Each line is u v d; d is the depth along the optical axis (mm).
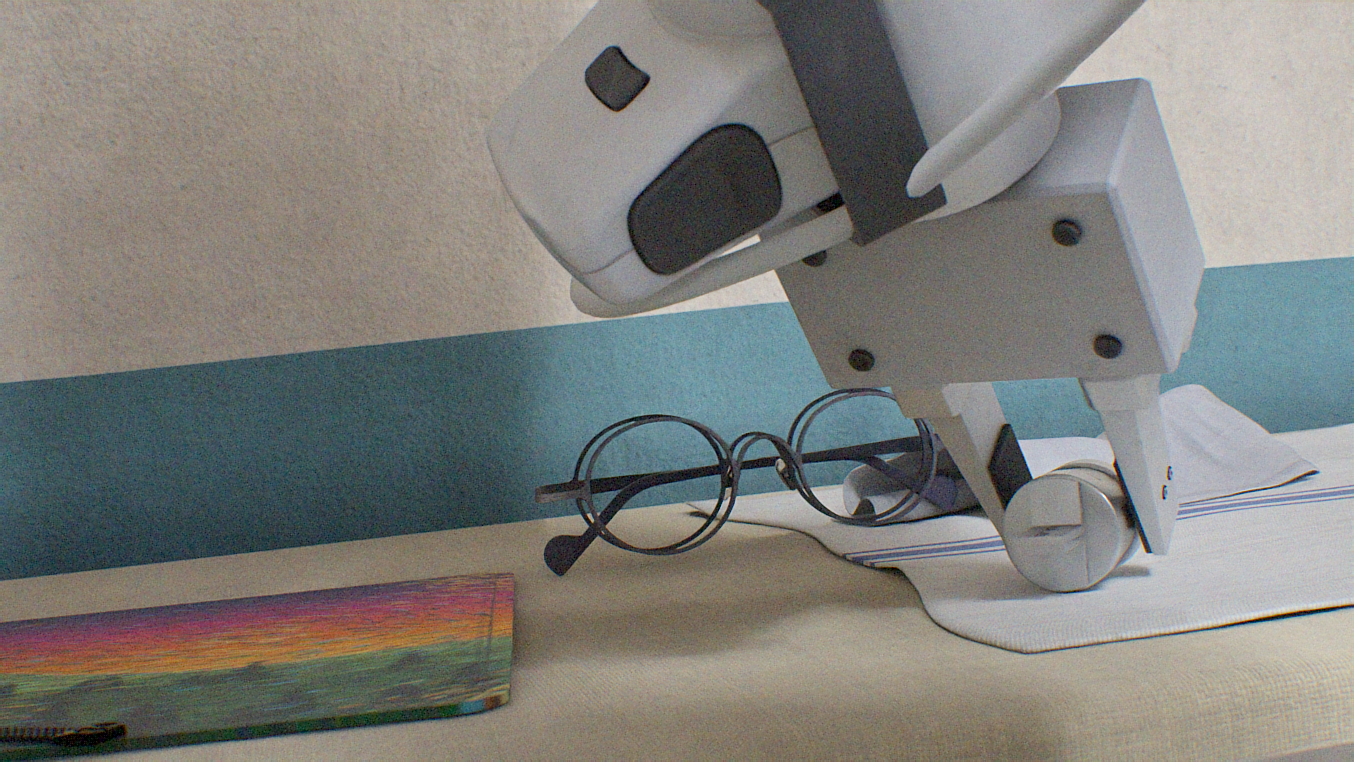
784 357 911
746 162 395
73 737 409
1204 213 952
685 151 392
